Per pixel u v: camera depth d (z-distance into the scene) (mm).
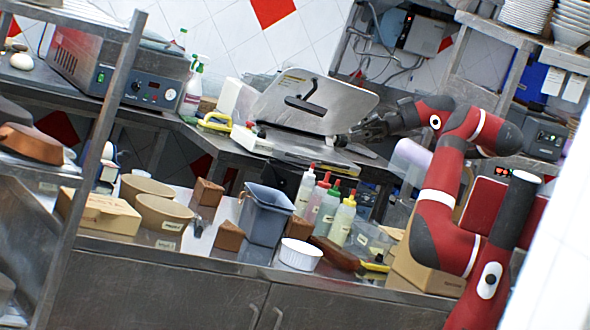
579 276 2037
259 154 6073
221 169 5978
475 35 8904
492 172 8422
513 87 4956
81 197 3844
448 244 4258
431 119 4824
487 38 8954
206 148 5987
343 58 8510
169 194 4561
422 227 4279
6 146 3885
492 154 4544
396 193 8323
